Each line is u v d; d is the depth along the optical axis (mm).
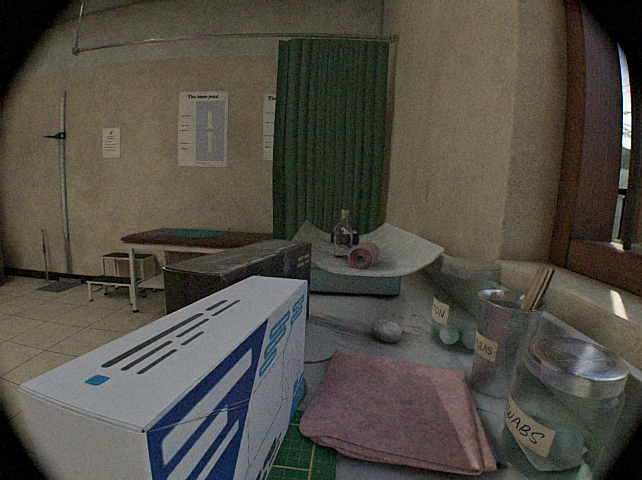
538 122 531
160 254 3124
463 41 765
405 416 281
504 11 540
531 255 575
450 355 433
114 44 1855
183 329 167
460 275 426
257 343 180
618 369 201
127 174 2992
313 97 1862
